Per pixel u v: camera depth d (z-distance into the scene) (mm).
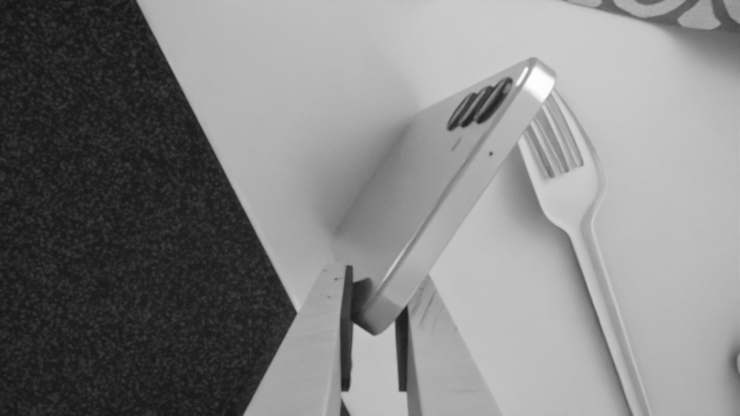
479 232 312
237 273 1045
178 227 1029
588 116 314
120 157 1012
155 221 1025
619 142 316
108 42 998
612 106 315
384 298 141
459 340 128
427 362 119
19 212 1001
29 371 1020
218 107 294
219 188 1032
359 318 145
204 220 1033
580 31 310
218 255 1039
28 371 1020
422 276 142
